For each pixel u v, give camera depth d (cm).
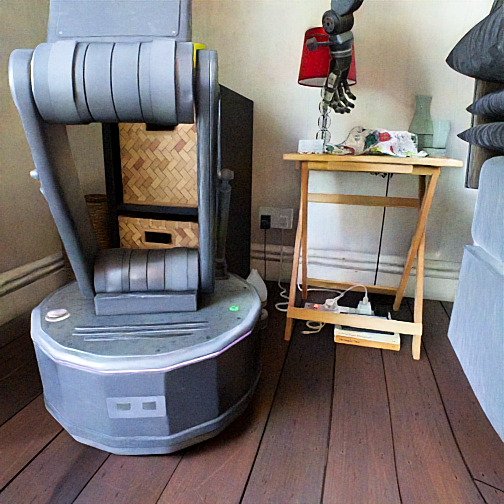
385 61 127.5
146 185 116.1
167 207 115.7
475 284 81.8
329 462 66.7
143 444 61.3
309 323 122.4
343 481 62.1
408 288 143.8
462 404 81.5
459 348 87.6
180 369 60.0
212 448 70.1
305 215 111.6
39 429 71.7
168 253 77.3
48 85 44.3
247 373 72.7
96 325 68.4
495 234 73.2
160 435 61.7
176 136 109.2
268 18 134.5
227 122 109.6
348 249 148.7
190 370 61.1
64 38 46.3
